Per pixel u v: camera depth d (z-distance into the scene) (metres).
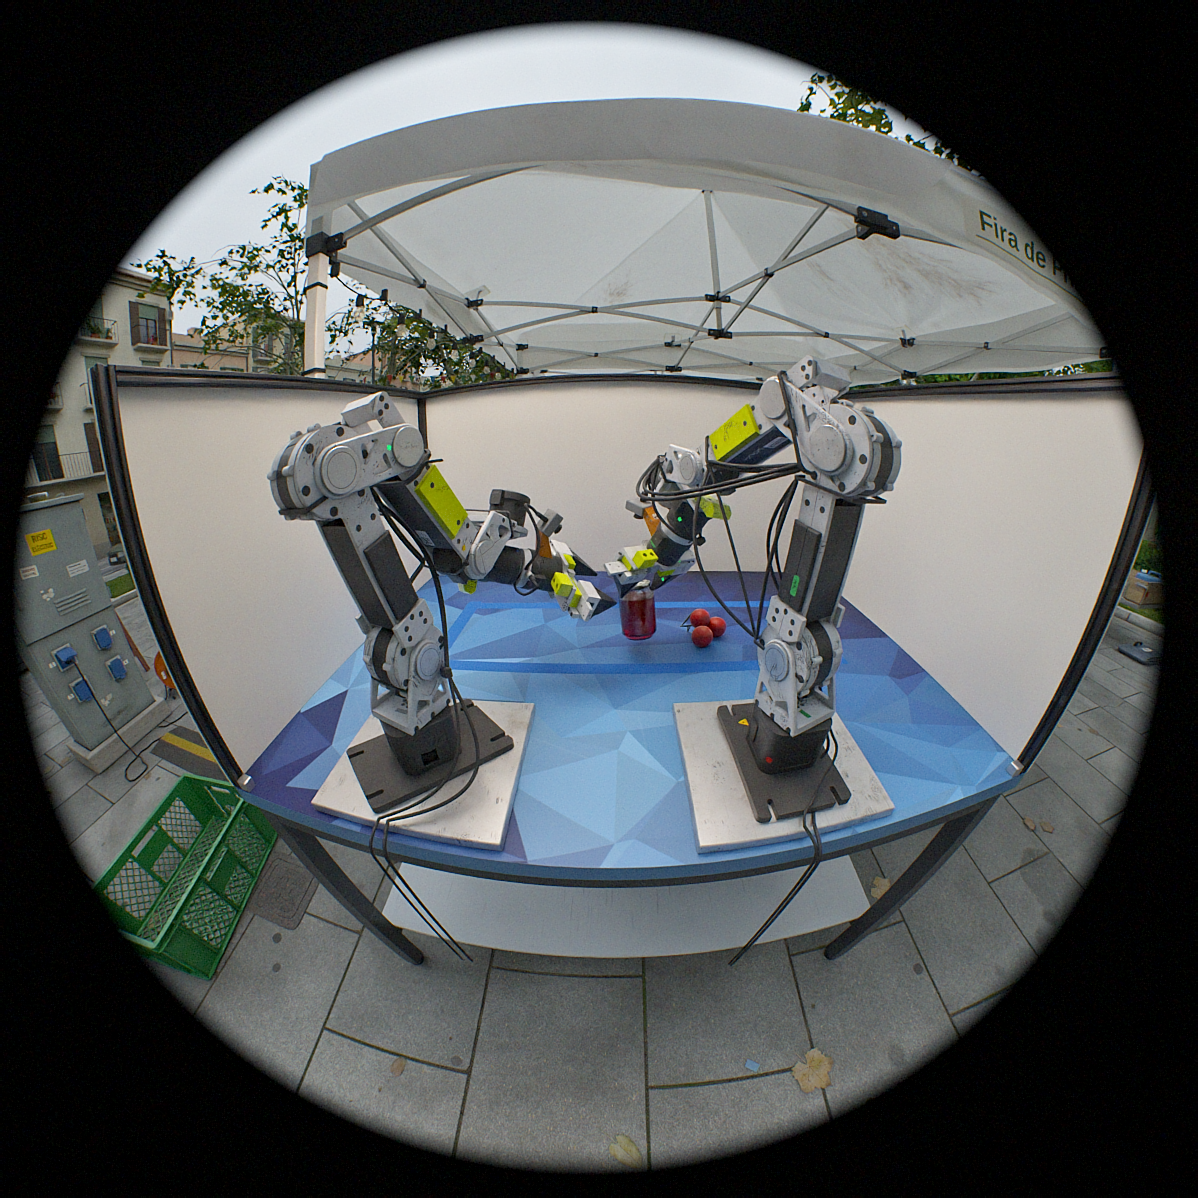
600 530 1.141
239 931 0.600
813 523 0.333
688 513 0.564
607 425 1.027
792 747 0.398
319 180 0.509
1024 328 0.906
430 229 1.059
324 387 0.558
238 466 0.406
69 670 0.844
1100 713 1.045
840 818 0.341
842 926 0.702
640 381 0.974
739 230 1.773
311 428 0.257
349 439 0.283
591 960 0.739
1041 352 0.867
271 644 0.501
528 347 3.269
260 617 0.478
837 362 2.818
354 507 0.310
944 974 0.464
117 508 0.216
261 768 0.417
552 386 0.989
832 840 0.333
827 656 0.374
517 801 0.431
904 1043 0.363
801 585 0.356
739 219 1.657
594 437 1.041
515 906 0.719
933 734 0.443
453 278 1.586
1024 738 0.328
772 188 0.958
